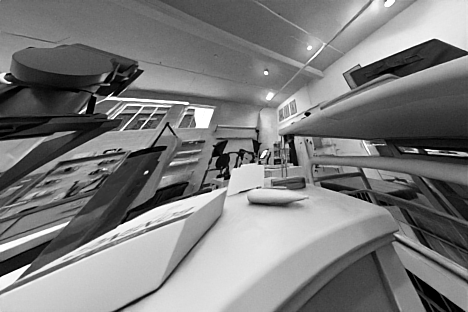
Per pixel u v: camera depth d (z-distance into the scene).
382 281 0.156
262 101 7.512
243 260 0.106
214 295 0.090
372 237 0.152
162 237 0.116
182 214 0.132
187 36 3.417
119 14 3.037
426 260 0.214
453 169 0.189
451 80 0.140
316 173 4.348
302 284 0.106
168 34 3.373
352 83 3.844
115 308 0.106
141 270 0.111
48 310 0.110
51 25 3.337
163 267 0.110
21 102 0.265
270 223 0.145
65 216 2.652
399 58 0.505
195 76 4.917
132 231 0.133
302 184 0.273
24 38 3.622
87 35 3.480
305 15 3.085
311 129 0.364
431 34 2.805
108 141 4.591
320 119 0.265
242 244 0.122
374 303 0.144
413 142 0.576
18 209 3.849
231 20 3.076
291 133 0.395
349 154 3.498
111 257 0.115
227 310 0.087
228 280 0.096
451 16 2.712
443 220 0.374
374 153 3.044
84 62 0.275
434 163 0.201
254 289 0.094
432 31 2.810
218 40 3.182
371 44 3.673
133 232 0.129
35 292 0.113
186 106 6.027
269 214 0.164
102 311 0.106
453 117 0.267
